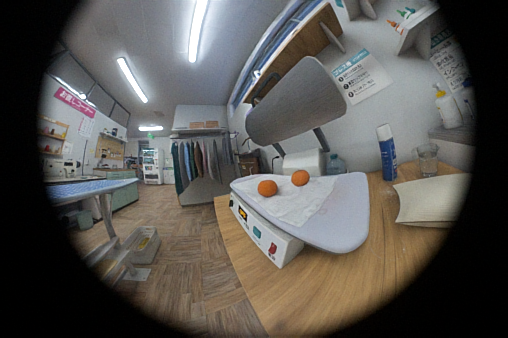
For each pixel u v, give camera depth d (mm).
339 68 302
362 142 245
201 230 556
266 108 452
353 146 288
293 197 181
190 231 474
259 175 528
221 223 206
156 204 759
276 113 418
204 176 1621
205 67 1210
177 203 1132
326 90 222
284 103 365
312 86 252
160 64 704
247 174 946
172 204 1020
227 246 98
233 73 1540
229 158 1158
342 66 283
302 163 395
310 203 130
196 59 980
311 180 244
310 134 524
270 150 883
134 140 2061
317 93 249
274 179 381
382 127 115
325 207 97
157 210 597
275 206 162
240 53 1152
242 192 290
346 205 70
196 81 1421
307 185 220
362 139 246
